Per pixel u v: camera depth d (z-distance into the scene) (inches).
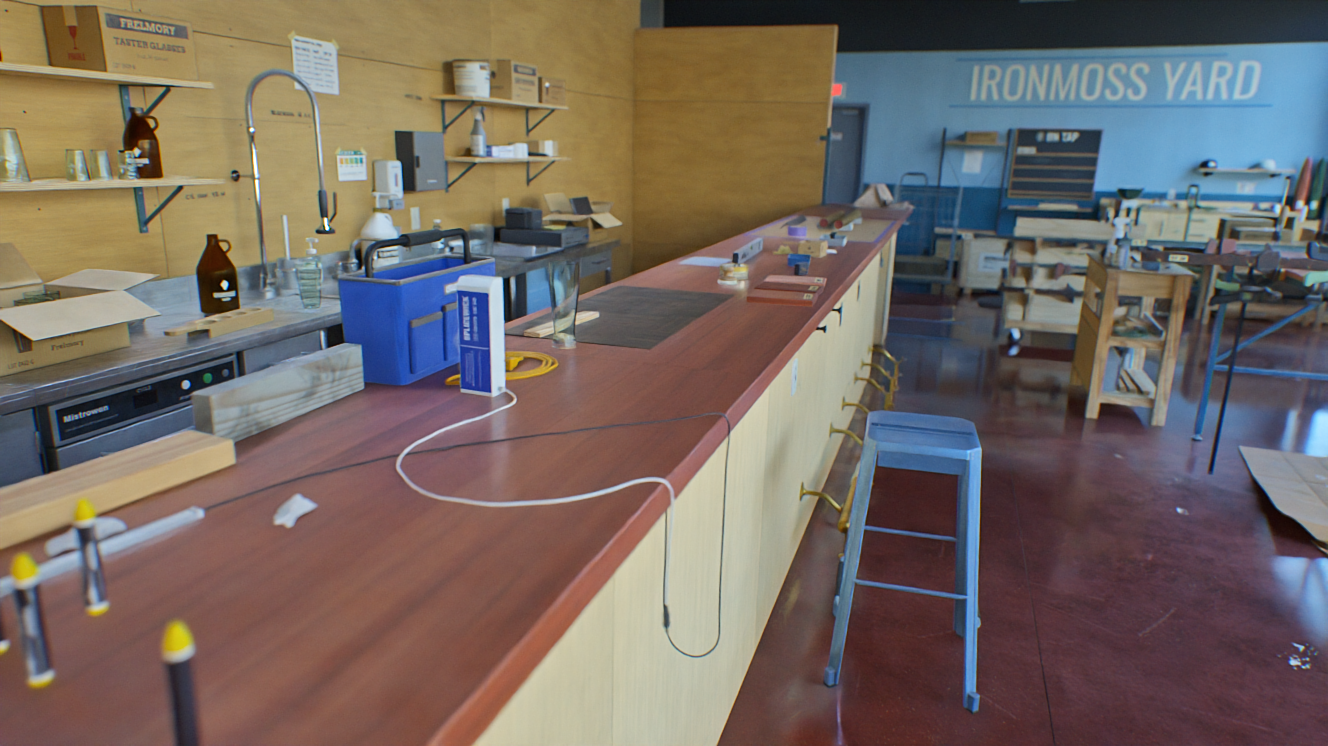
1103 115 428.77
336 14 156.04
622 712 59.56
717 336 85.16
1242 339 300.00
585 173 265.05
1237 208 411.12
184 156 129.03
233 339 109.36
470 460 50.81
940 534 142.79
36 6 107.77
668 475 49.31
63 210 113.01
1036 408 214.08
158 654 31.61
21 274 103.85
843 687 101.90
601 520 43.24
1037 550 138.26
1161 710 100.09
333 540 40.49
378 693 29.58
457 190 198.52
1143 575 131.39
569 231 207.78
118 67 107.78
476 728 30.00
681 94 291.24
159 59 112.64
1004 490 162.05
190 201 130.74
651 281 117.63
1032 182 444.71
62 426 90.29
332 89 156.63
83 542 33.27
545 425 57.34
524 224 207.03
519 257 183.71
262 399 54.56
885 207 273.38
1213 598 125.46
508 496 45.85
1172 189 426.93
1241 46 405.86
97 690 29.61
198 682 30.05
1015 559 134.98
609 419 58.91
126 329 103.25
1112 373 207.18
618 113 285.23
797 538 134.89
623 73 285.78
